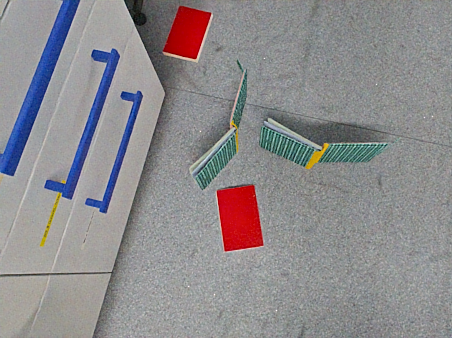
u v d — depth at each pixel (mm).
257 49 1211
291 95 1171
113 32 677
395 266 1045
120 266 1057
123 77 760
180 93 1179
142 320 1023
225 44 1217
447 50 1199
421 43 1206
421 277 1037
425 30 1217
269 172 1114
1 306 528
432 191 1093
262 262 1054
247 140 1139
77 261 736
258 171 1116
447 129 1137
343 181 1104
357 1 1247
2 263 510
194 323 1019
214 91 1179
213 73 1193
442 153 1120
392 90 1170
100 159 738
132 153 903
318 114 1155
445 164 1112
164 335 1013
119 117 783
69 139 609
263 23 1233
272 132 975
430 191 1093
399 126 1142
